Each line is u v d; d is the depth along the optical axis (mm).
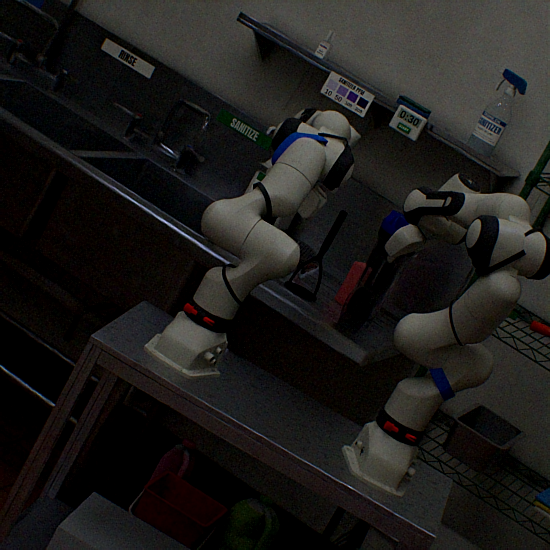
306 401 4161
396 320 4813
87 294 5325
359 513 3743
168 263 4552
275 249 3871
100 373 5323
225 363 4111
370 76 4949
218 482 5190
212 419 3773
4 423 5030
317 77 5009
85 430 4298
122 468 5088
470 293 3715
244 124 5073
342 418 4182
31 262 5393
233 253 3916
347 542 4852
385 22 4923
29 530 4107
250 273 3891
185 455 4934
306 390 5073
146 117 5190
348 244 4974
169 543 4212
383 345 4419
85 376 3812
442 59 4867
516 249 3659
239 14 4817
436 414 4930
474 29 4827
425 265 4892
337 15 4976
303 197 3966
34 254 5387
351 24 4962
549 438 4810
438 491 4028
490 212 3766
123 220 4593
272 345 5106
